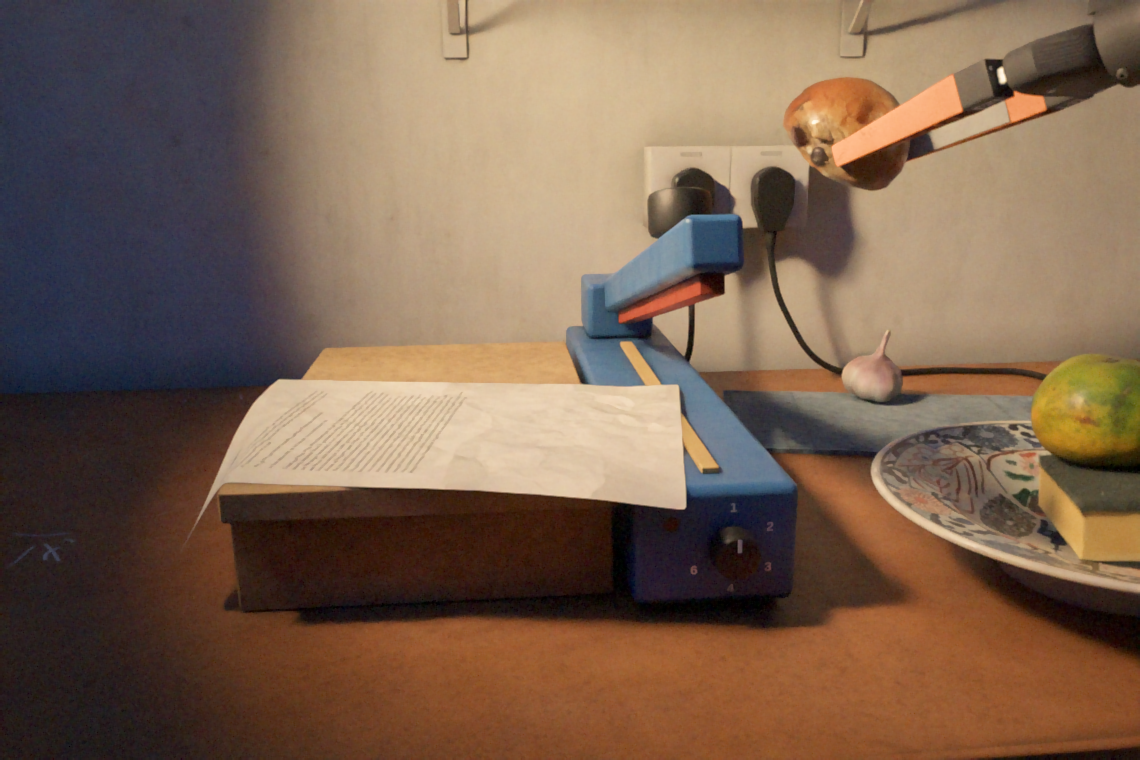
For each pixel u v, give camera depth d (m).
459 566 0.527
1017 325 1.071
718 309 1.037
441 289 1.006
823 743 0.408
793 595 0.538
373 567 0.523
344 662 0.474
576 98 0.968
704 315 1.037
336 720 0.427
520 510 0.504
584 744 0.409
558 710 0.433
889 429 0.818
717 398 0.662
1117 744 0.404
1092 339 1.083
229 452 0.604
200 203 0.963
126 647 0.490
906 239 1.035
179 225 0.966
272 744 0.411
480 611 0.524
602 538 0.530
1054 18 0.987
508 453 0.540
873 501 0.672
